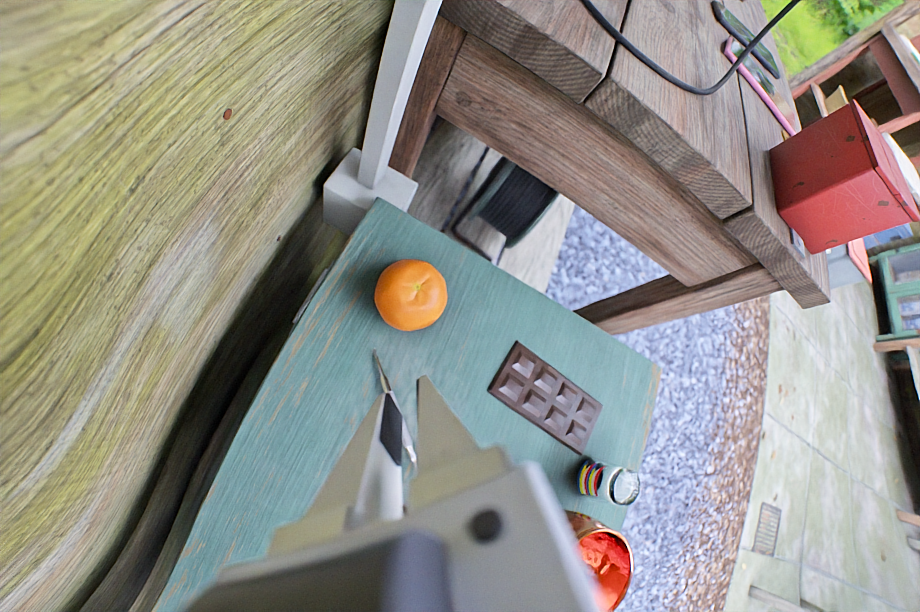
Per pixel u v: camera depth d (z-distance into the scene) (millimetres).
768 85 382
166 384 265
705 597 1093
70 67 86
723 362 1421
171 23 108
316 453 286
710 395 1349
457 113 358
